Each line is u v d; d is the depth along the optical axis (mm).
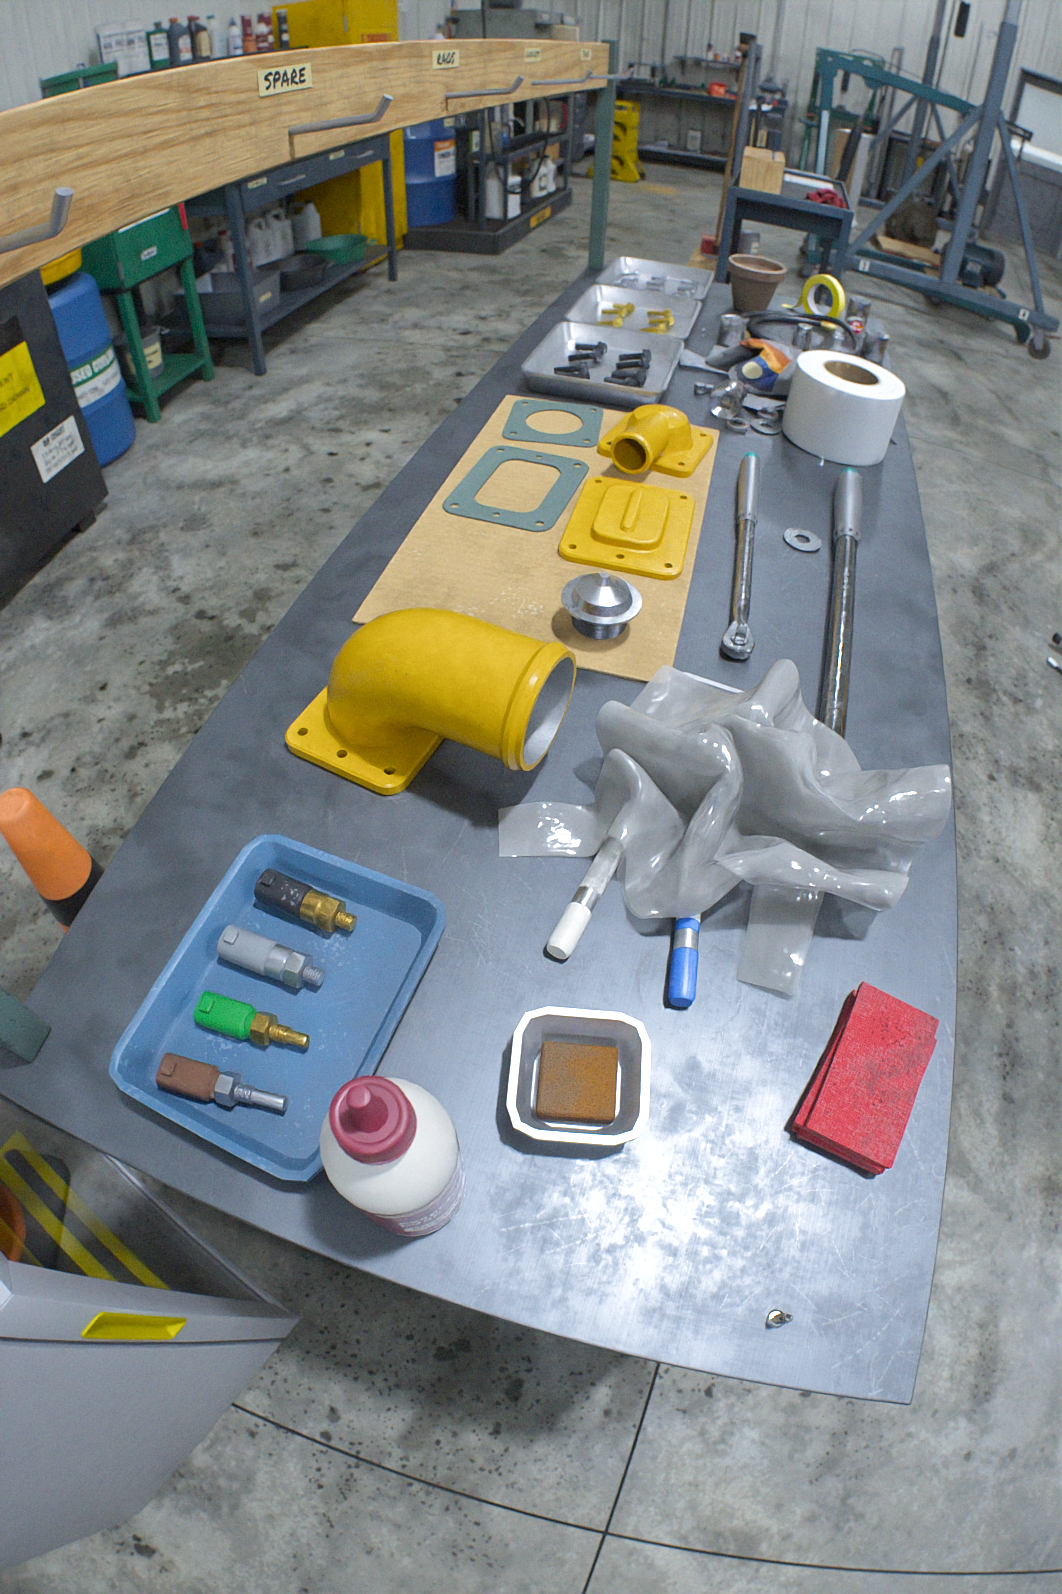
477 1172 441
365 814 598
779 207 2340
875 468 950
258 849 546
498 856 576
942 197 6534
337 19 2738
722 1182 435
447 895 556
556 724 591
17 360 1790
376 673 552
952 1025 492
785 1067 479
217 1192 426
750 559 773
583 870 570
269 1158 419
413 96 578
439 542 803
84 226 328
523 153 4065
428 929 527
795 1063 481
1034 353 3758
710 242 3518
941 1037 487
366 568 782
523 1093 457
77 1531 646
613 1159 446
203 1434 913
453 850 579
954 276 3609
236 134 402
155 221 2321
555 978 519
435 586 757
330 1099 462
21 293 1699
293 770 623
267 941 504
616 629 699
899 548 834
